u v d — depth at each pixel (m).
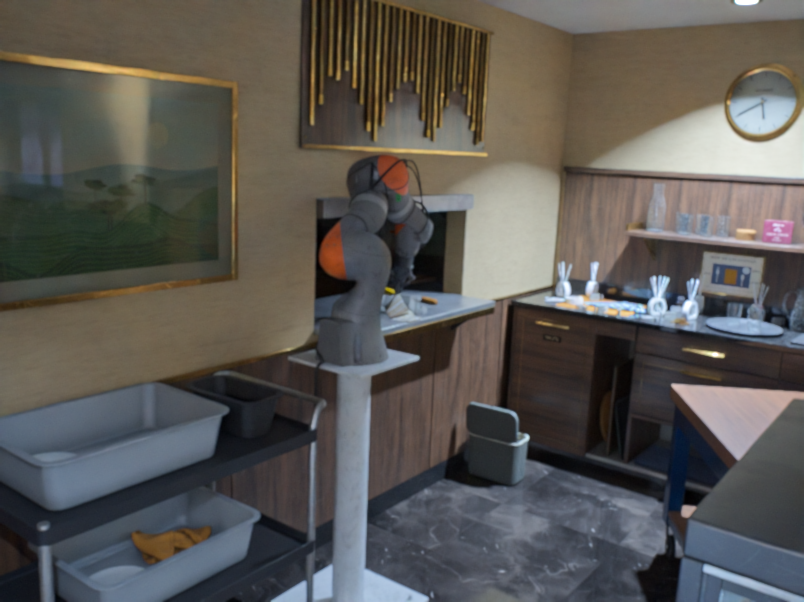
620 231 4.395
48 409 1.984
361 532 2.758
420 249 5.337
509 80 3.965
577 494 3.886
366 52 3.025
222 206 2.574
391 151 3.217
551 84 4.339
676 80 4.135
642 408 3.900
